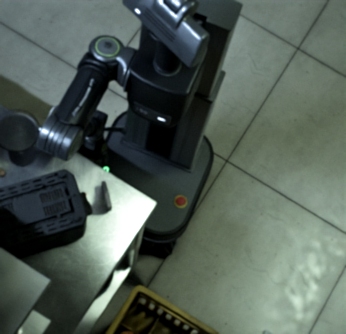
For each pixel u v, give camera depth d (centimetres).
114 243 207.1
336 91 324.3
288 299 293.6
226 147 311.4
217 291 292.1
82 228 193.6
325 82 325.2
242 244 298.9
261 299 292.6
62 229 189.9
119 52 195.0
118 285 270.1
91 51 194.5
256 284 294.3
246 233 300.5
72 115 187.1
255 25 330.9
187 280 292.4
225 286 293.0
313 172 311.4
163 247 286.2
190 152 266.2
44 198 192.4
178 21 164.4
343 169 313.1
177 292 290.5
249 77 322.6
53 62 316.4
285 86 322.8
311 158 313.3
